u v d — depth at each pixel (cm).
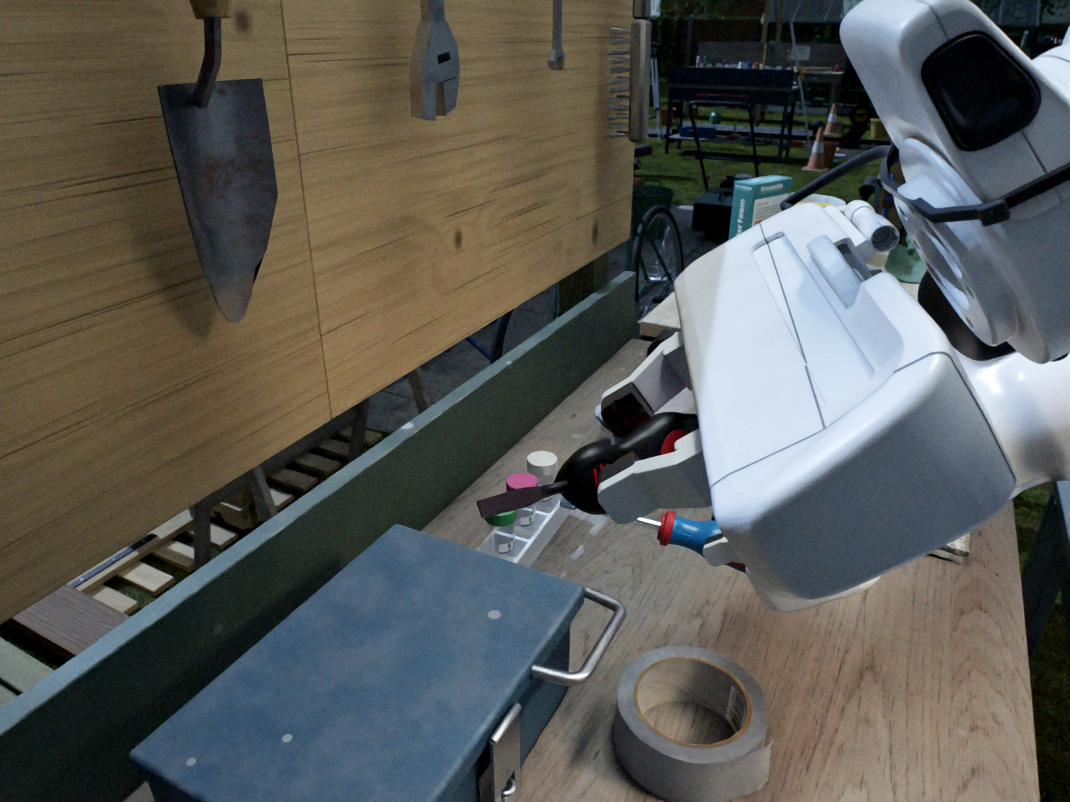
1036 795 52.1
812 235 29.7
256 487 179.2
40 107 39.0
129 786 52.3
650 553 78.0
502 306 89.5
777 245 31.9
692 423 31.0
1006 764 54.5
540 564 76.5
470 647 51.3
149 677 52.2
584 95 97.9
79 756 48.1
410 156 68.1
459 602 55.4
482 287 84.5
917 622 68.4
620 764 55.2
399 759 43.2
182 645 54.4
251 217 48.6
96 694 48.5
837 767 54.7
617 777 54.2
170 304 48.8
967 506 19.0
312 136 57.0
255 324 55.8
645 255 516.1
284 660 50.1
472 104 75.3
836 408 20.3
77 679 47.0
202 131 45.0
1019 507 239.9
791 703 60.2
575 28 91.8
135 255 45.8
